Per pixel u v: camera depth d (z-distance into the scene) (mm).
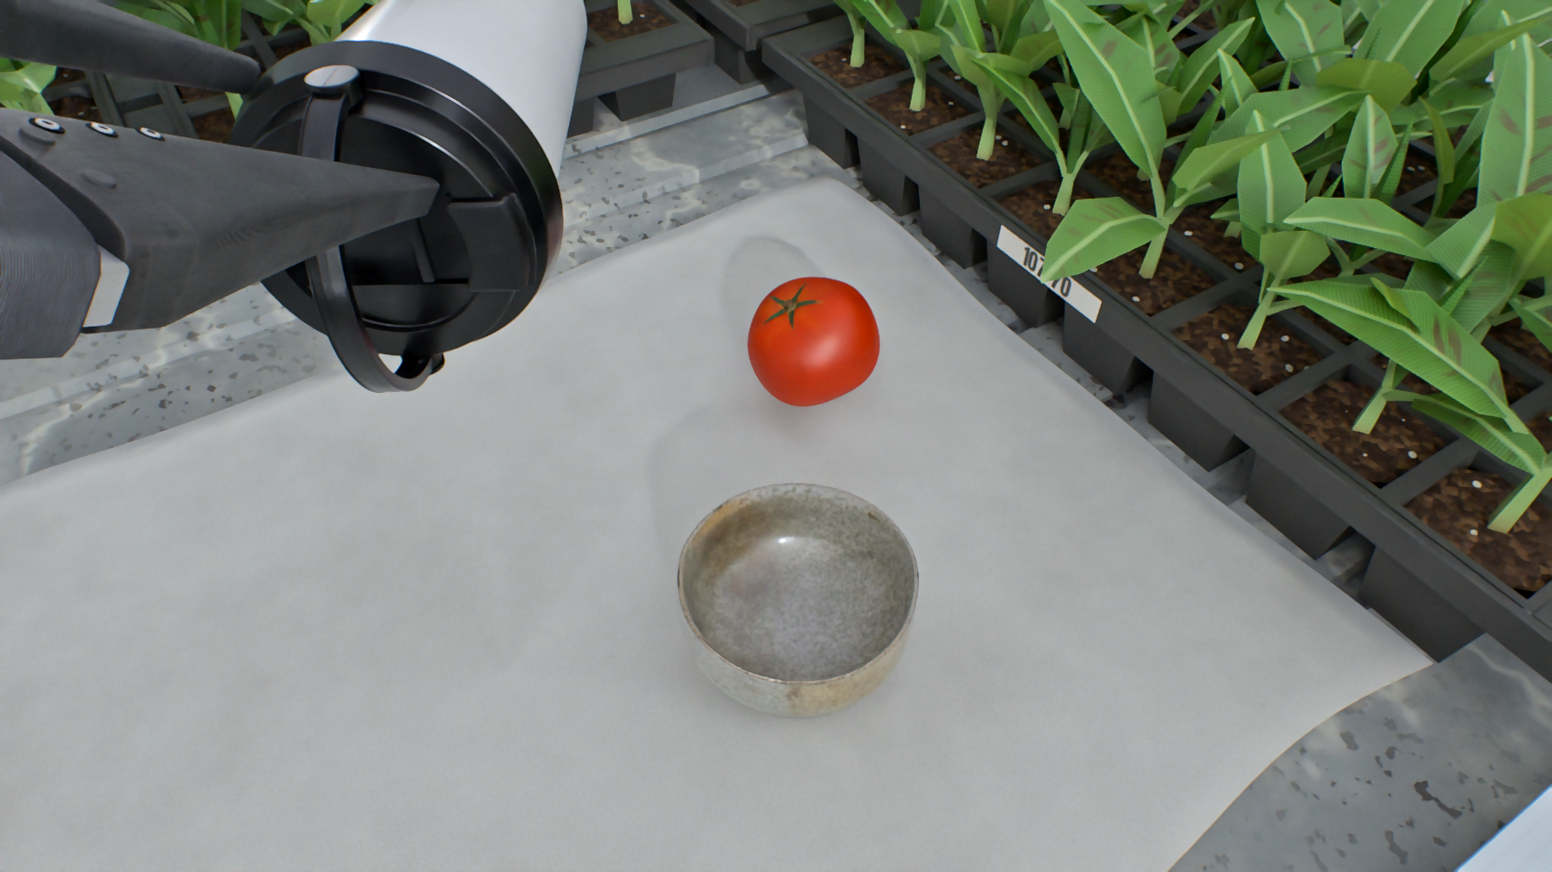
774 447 488
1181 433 483
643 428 496
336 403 506
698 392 513
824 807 370
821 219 613
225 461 480
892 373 523
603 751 384
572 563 442
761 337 477
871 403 509
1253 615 426
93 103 590
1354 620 425
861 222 611
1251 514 463
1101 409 507
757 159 667
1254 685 404
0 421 507
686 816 368
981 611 427
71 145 154
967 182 535
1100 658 412
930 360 530
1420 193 530
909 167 561
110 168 155
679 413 503
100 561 441
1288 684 405
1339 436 418
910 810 370
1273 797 374
